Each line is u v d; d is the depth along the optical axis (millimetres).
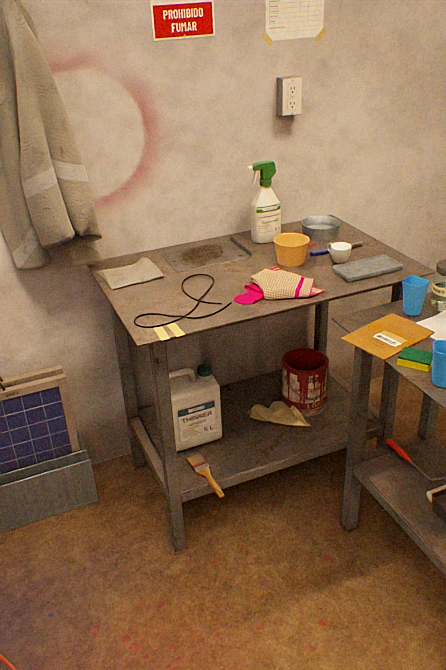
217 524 2224
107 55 1870
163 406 1825
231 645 1826
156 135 2034
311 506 2279
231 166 2186
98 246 2034
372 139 2364
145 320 1754
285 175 2286
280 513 2256
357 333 1736
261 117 2149
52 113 1746
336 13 2090
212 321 1733
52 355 2237
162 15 1879
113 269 2050
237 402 2419
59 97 1738
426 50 2286
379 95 2292
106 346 2308
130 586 2015
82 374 2320
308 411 2315
